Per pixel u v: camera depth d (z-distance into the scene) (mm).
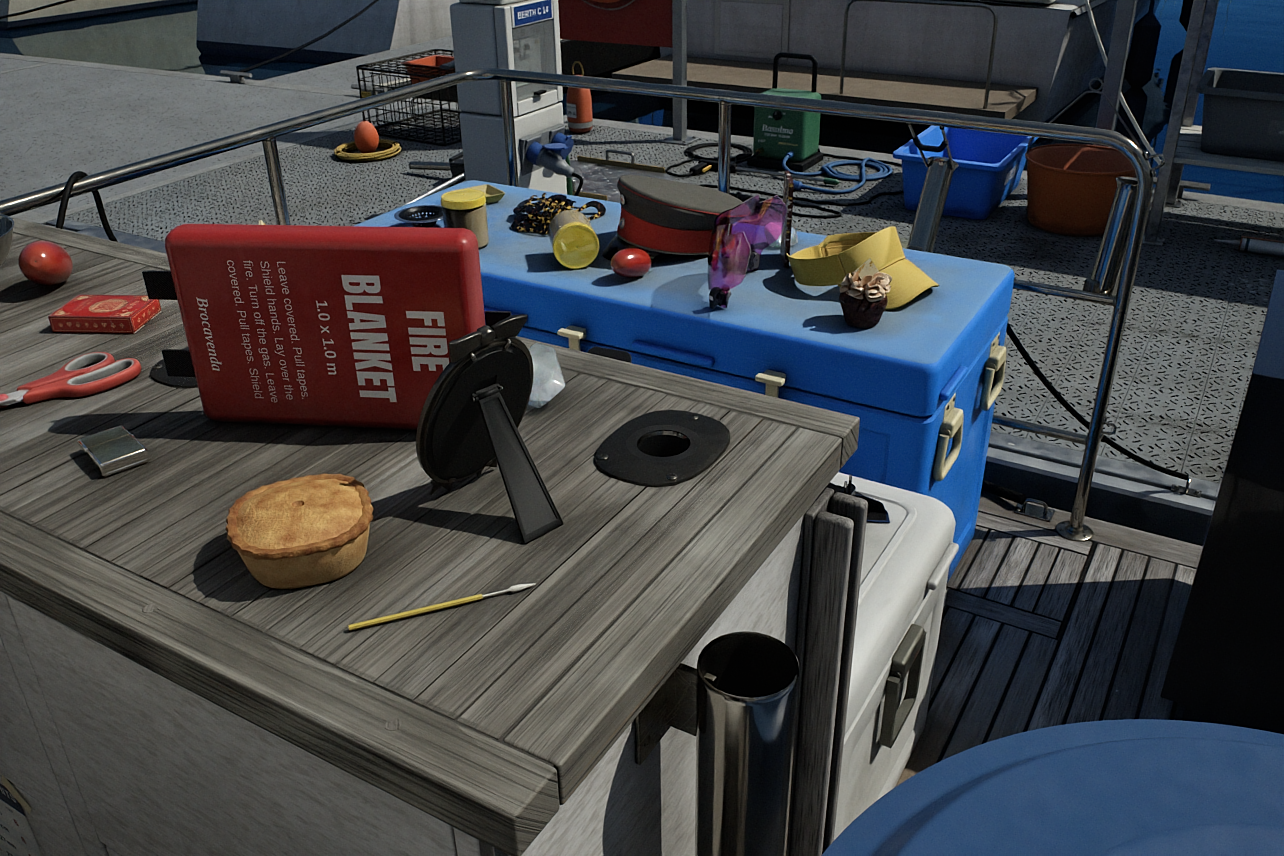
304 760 663
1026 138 4124
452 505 799
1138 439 2512
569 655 650
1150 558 2100
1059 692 1779
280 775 689
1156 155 1811
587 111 5175
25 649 830
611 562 732
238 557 745
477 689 625
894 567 1391
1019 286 2022
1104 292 1968
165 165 1808
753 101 2136
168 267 1266
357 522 715
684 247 1923
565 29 5116
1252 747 677
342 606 695
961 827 629
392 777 585
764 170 4591
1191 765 665
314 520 707
